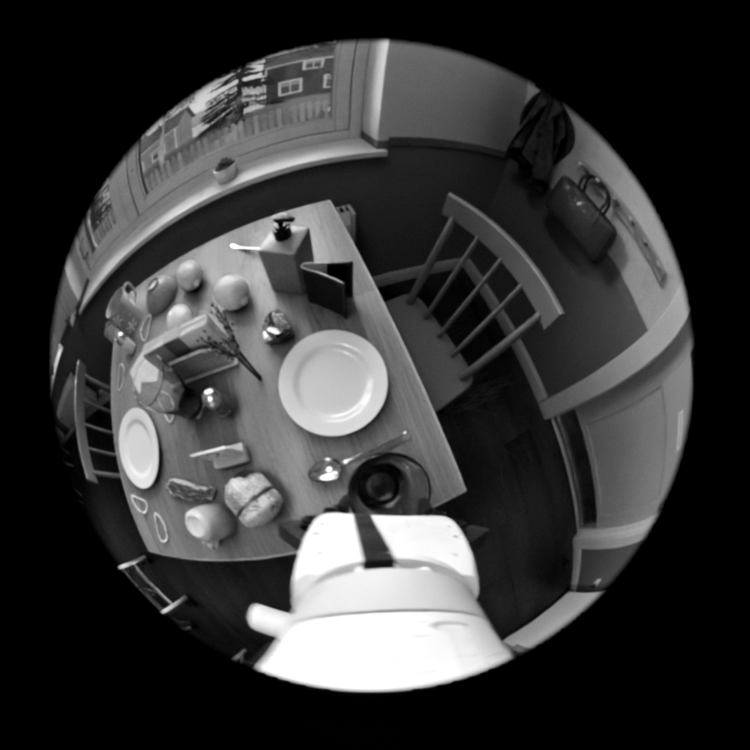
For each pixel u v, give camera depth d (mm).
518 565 919
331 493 412
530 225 906
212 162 552
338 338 495
